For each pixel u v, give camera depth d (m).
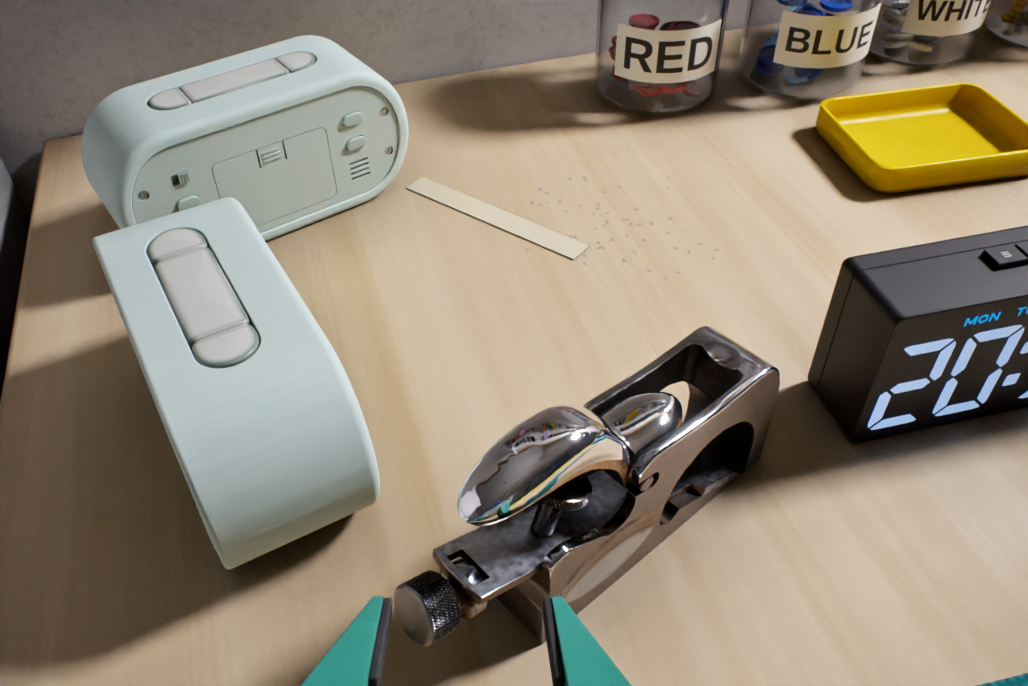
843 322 0.290
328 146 0.387
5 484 0.299
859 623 0.253
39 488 0.297
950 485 0.288
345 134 0.389
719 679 0.242
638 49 0.443
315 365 0.245
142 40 0.453
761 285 0.366
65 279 0.380
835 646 0.248
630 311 0.356
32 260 0.391
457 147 0.453
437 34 0.498
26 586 0.269
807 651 0.247
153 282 0.271
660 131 0.460
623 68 0.455
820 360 0.310
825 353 0.305
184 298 0.264
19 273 0.448
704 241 0.389
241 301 0.264
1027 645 0.247
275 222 0.393
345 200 0.409
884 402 0.289
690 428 0.244
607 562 0.257
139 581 0.270
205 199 0.366
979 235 0.291
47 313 0.364
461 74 0.513
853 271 0.280
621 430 0.242
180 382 0.239
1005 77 0.493
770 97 0.483
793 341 0.340
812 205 0.407
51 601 0.265
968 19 0.481
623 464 0.234
